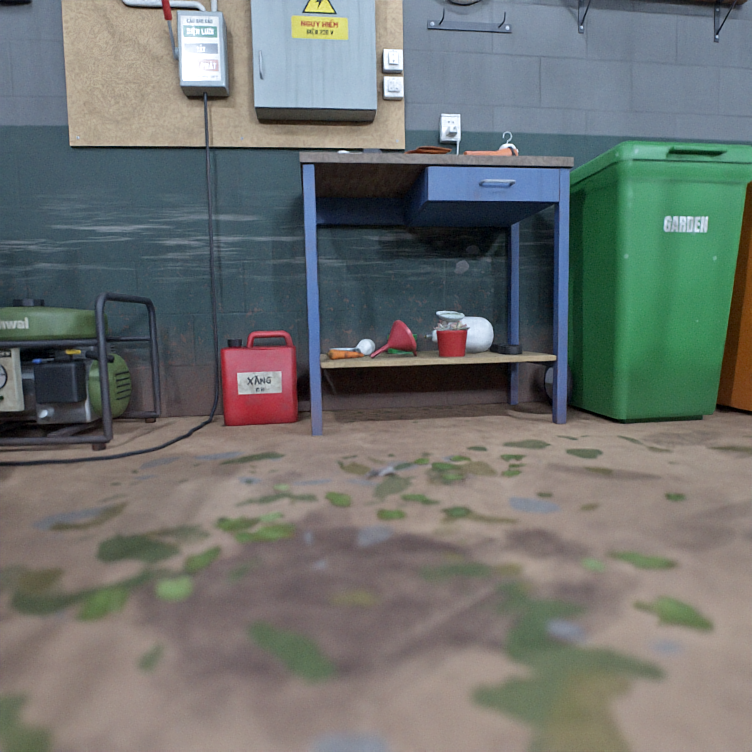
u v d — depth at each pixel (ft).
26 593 2.237
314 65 5.939
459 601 2.119
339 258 6.626
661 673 1.646
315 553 2.596
